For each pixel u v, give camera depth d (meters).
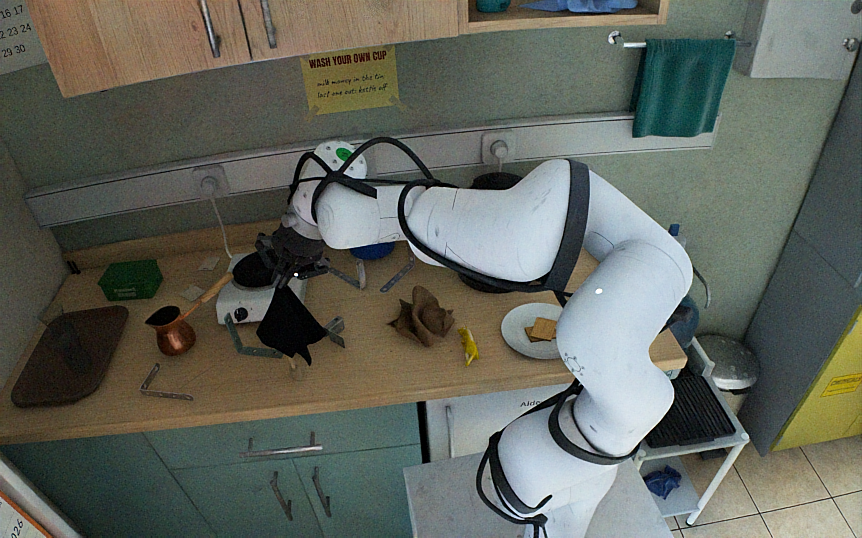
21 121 1.124
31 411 1.022
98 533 1.314
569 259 0.474
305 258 0.827
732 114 1.261
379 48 1.108
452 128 1.224
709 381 1.455
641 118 1.168
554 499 0.663
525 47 1.129
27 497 0.714
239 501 1.239
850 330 1.317
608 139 1.256
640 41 1.128
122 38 0.787
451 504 0.979
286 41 0.823
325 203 0.650
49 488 1.154
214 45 0.778
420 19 0.817
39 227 1.280
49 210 1.252
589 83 1.194
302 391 1.003
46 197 1.227
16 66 1.034
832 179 1.305
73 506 1.214
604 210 0.499
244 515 1.286
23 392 1.058
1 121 1.115
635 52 1.146
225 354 1.095
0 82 1.054
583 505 0.716
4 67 1.031
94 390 1.051
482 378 0.989
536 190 0.474
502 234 0.466
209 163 1.222
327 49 0.839
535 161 1.329
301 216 0.730
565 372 0.982
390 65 1.136
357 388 0.997
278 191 1.331
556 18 0.844
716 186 1.410
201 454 1.098
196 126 1.192
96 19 0.760
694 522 1.650
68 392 1.048
